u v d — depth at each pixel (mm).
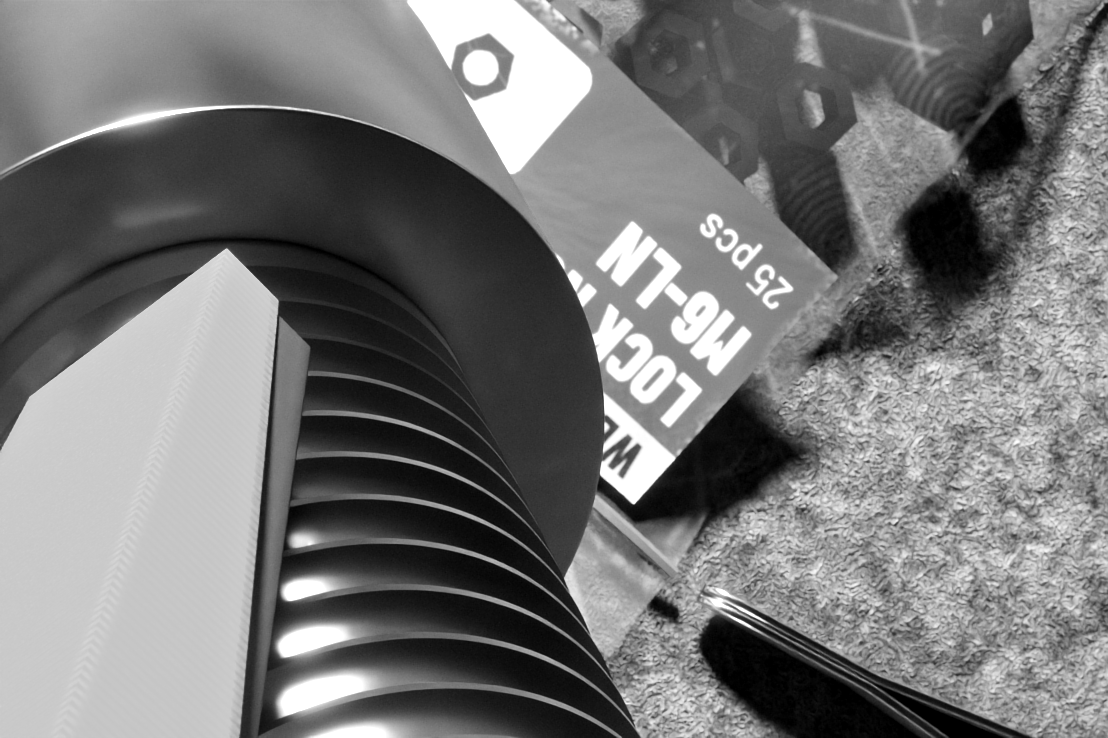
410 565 99
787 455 362
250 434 91
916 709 366
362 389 108
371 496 101
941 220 366
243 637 84
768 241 347
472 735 91
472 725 93
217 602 83
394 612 97
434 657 95
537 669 97
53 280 113
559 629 100
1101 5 371
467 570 100
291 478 93
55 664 77
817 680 363
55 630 79
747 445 360
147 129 111
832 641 364
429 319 118
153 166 112
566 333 120
